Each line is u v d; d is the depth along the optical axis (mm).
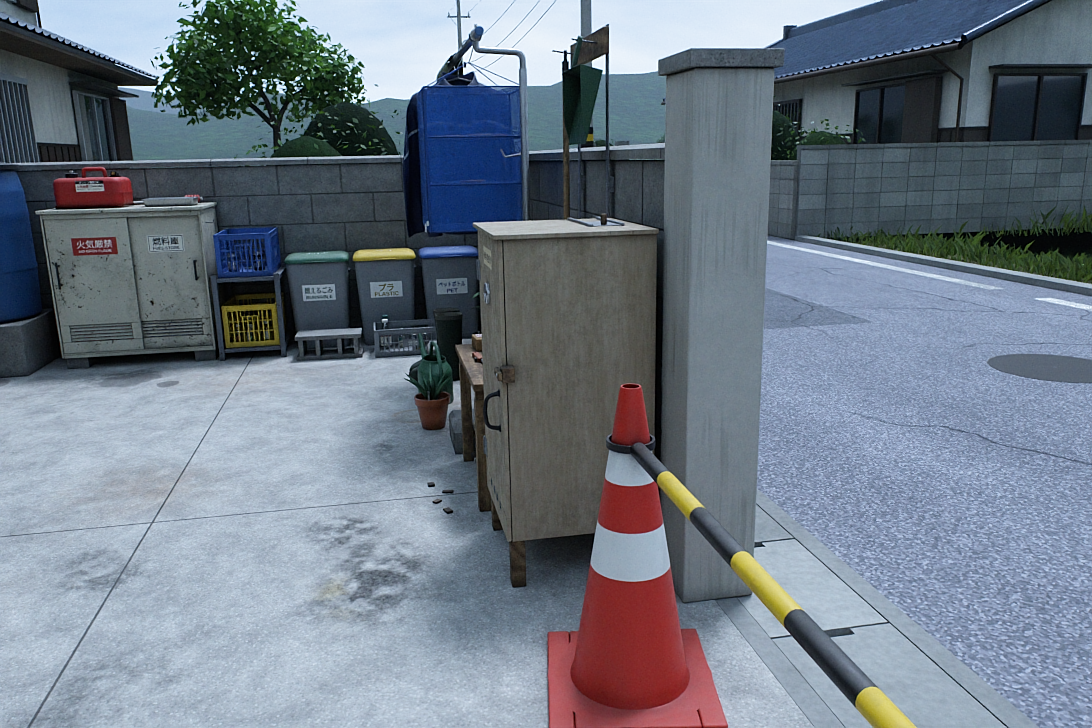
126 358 5256
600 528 1798
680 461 2194
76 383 4674
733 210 2024
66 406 4228
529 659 2014
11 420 4013
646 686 1782
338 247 5643
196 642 2115
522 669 1976
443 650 2059
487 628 2151
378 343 5114
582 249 2168
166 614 2250
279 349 5189
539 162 3977
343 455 3439
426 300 5485
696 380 2107
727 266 2053
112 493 3091
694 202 2000
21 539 2724
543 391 2235
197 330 5103
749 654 2016
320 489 3087
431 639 2107
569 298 2191
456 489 3061
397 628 2160
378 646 2081
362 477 3196
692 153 1975
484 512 2857
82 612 2269
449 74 3531
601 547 1792
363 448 3518
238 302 5556
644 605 1768
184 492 3086
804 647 1035
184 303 5052
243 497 3028
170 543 2672
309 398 4280
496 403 2351
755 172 2013
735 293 2074
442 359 4222
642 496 1751
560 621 2176
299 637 2128
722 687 1893
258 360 5129
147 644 2111
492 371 2392
